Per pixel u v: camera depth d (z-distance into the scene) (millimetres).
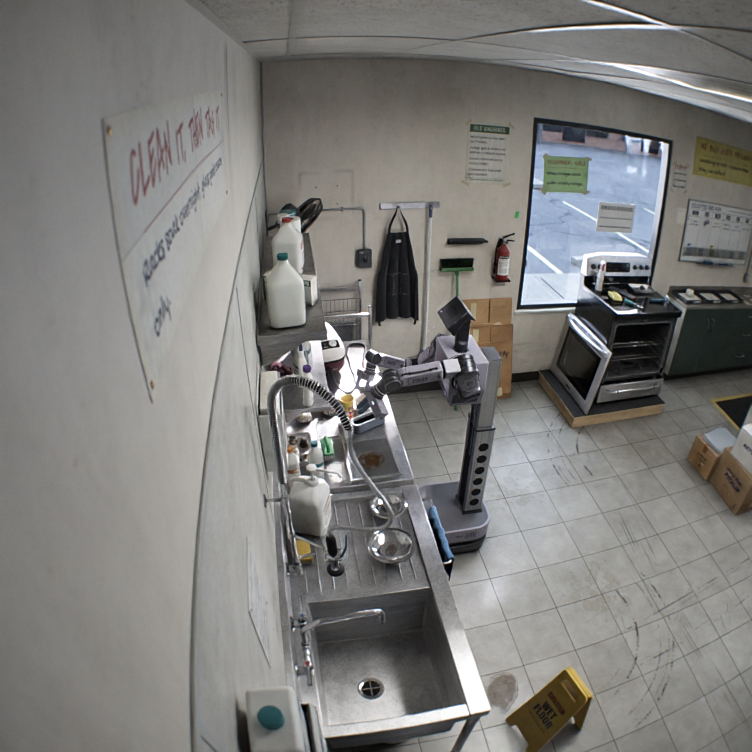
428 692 1872
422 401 4645
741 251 4551
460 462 3964
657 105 3612
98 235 380
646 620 2630
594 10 690
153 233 560
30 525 232
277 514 2031
